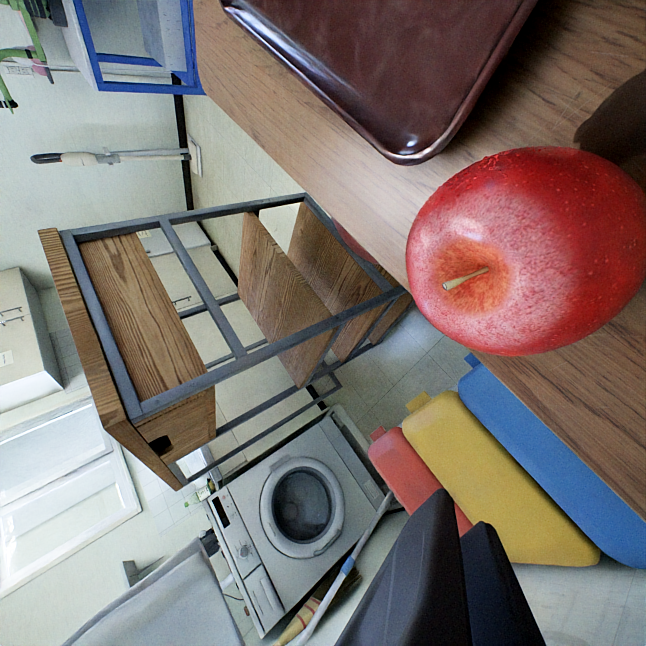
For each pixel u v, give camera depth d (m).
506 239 0.098
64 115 1.892
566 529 0.494
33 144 1.906
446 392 0.619
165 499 1.894
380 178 0.224
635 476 0.160
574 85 0.128
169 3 1.289
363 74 0.199
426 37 0.162
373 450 0.905
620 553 0.435
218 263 2.552
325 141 0.256
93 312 0.588
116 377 0.530
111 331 0.598
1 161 1.878
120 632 0.525
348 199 0.258
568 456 0.444
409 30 0.167
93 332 0.553
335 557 1.442
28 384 1.929
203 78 0.391
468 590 0.057
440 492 0.065
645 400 0.146
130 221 0.749
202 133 2.123
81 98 1.880
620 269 0.090
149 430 0.572
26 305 2.173
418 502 0.801
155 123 2.206
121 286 0.665
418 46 0.167
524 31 0.135
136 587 0.583
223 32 0.320
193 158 2.326
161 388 0.563
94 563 1.652
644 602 0.413
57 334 2.389
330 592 0.909
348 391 1.736
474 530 0.065
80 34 1.149
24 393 1.965
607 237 0.088
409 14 0.165
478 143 0.165
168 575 0.581
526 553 0.572
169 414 0.568
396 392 1.388
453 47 0.154
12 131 1.810
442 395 0.621
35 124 1.846
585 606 0.465
